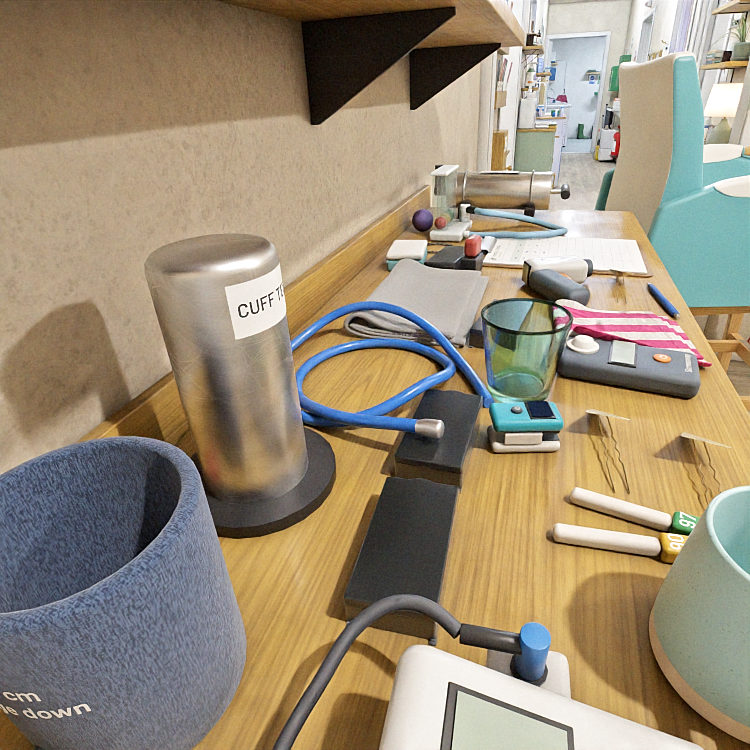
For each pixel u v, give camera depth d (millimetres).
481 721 191
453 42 973
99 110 362
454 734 185
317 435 449
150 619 195
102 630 181
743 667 214
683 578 244
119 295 402
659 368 497
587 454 426
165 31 413
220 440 346
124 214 397
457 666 209
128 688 200
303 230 700
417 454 399
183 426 474
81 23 339
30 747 244
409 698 196
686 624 238
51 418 355
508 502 381
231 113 513
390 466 425
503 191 1170
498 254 930
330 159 759
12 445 328
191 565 213
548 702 206
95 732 203
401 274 783
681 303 706
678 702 250
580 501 370
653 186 1325
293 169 653
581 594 309
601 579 317
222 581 247
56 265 345
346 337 656
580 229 1094
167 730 223
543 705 204
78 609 173
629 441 439
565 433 454
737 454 416
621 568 324
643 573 319
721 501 247
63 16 325
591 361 519
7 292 314
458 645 284
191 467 238
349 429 475
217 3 471
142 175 410
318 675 230
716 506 244
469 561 335
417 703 193
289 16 577
